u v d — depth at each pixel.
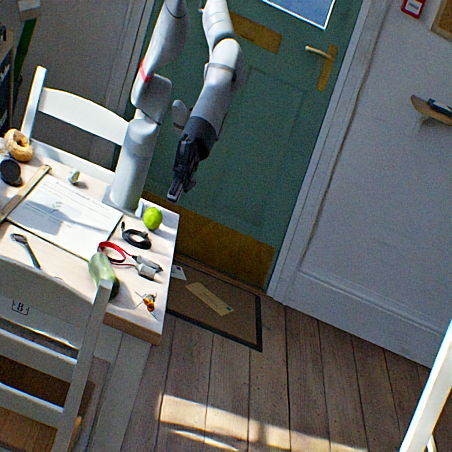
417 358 4.992
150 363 3.993
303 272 4.882
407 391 4.699
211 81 2.356
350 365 4.684
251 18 4.567
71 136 4.747
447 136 4.691
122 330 2.487
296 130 4.707
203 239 4.874
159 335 2.489
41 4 4.576
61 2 4.570
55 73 4.664
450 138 4.693
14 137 2.989
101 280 2.231
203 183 4.795
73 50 4.631
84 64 4.648
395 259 4.871
